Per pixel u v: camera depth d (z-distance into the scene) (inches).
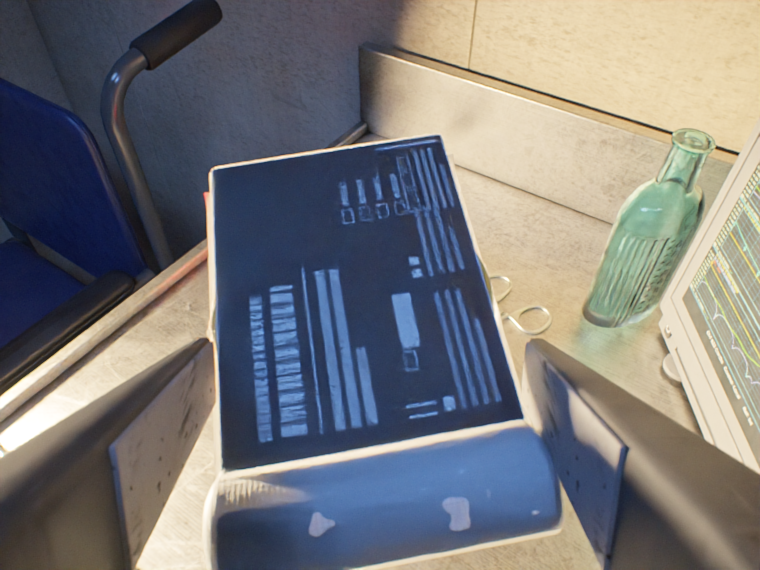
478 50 21.99
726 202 13.89
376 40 24.38
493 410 5.49
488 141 23.15
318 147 30.75
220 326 6.02
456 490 4.92
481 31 21.44
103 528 3.52
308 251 6.44
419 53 23.57
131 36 34.17
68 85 42.43
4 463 3.27
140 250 27.51
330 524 4.84
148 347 18.19
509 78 21.98
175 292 19.79
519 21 20.39
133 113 39.55
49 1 36.91
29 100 23.46
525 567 13.78
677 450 3.51
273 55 28.41
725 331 13.91
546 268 20.64
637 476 3.52
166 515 14.59
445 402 5.54
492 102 21.95
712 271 14.48
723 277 14.01
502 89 21.49
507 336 18.54
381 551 4.88
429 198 6.74
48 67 41.57
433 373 5.69
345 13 24.43
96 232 28.02
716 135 18.97
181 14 23.14
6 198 33.09
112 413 3.98
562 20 19.53
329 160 7.07
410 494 4.91
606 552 3.89
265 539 4.79
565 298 19.66
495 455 5.06
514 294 19.78
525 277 20.33
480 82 21.85
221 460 5.35
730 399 13.69
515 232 21.94
